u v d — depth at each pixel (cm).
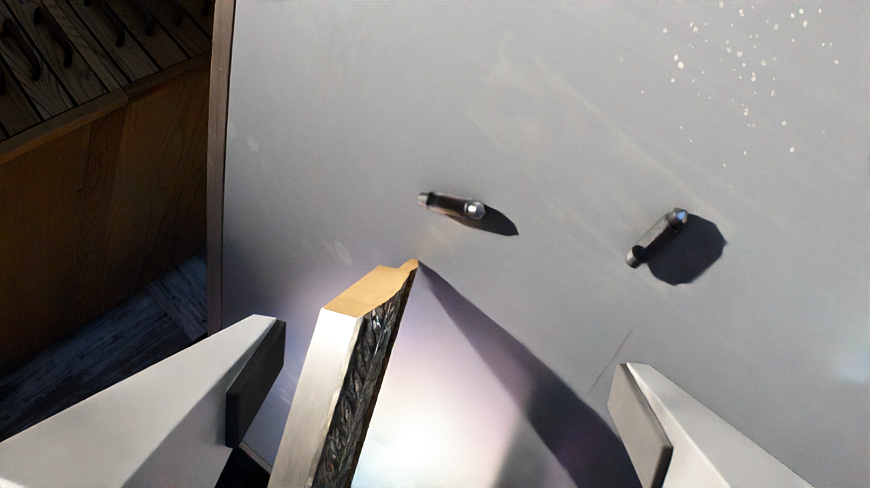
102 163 120.8
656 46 21.2
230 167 38.9
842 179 19.1
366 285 31.4
